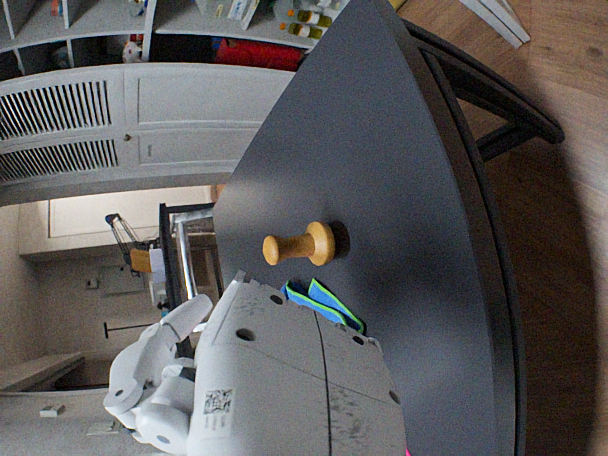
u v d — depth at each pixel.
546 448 0.521
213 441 0.050
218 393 0.061
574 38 0.424
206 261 3.814
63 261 2.926
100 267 3.153
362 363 0.103
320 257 0.249
